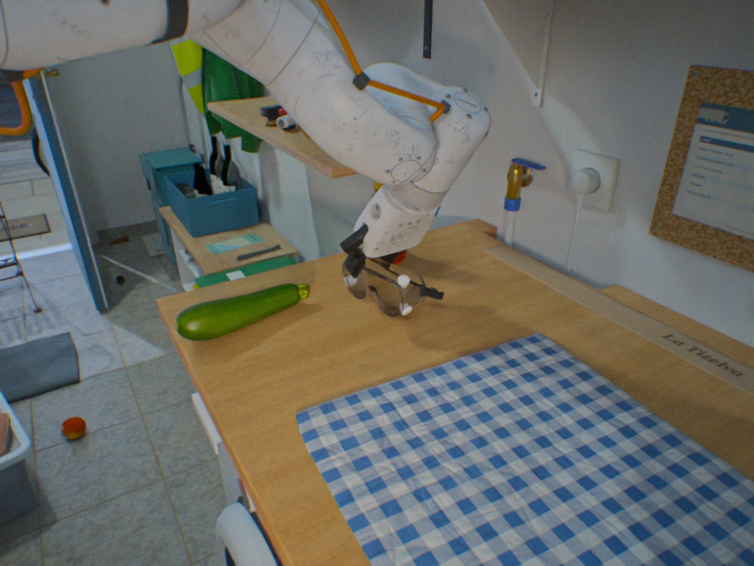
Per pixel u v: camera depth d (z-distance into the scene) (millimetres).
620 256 863
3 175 4524
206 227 2175
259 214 2416
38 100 2100
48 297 2697
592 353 710
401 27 1198
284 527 482
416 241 783
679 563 446
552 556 452
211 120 2054
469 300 834
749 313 715
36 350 2274
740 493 505
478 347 724
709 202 713
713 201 708
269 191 2223
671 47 715
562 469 535
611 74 798
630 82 776
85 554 1460
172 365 2198
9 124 6288
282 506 502
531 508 495
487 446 560
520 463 540
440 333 754
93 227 3233
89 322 2489
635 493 508
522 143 980
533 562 447
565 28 844
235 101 1681
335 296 847
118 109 3050
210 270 1915
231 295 852
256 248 2077
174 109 3200
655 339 736
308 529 481
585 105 848
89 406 1983
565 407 613
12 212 3749
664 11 711
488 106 1030
